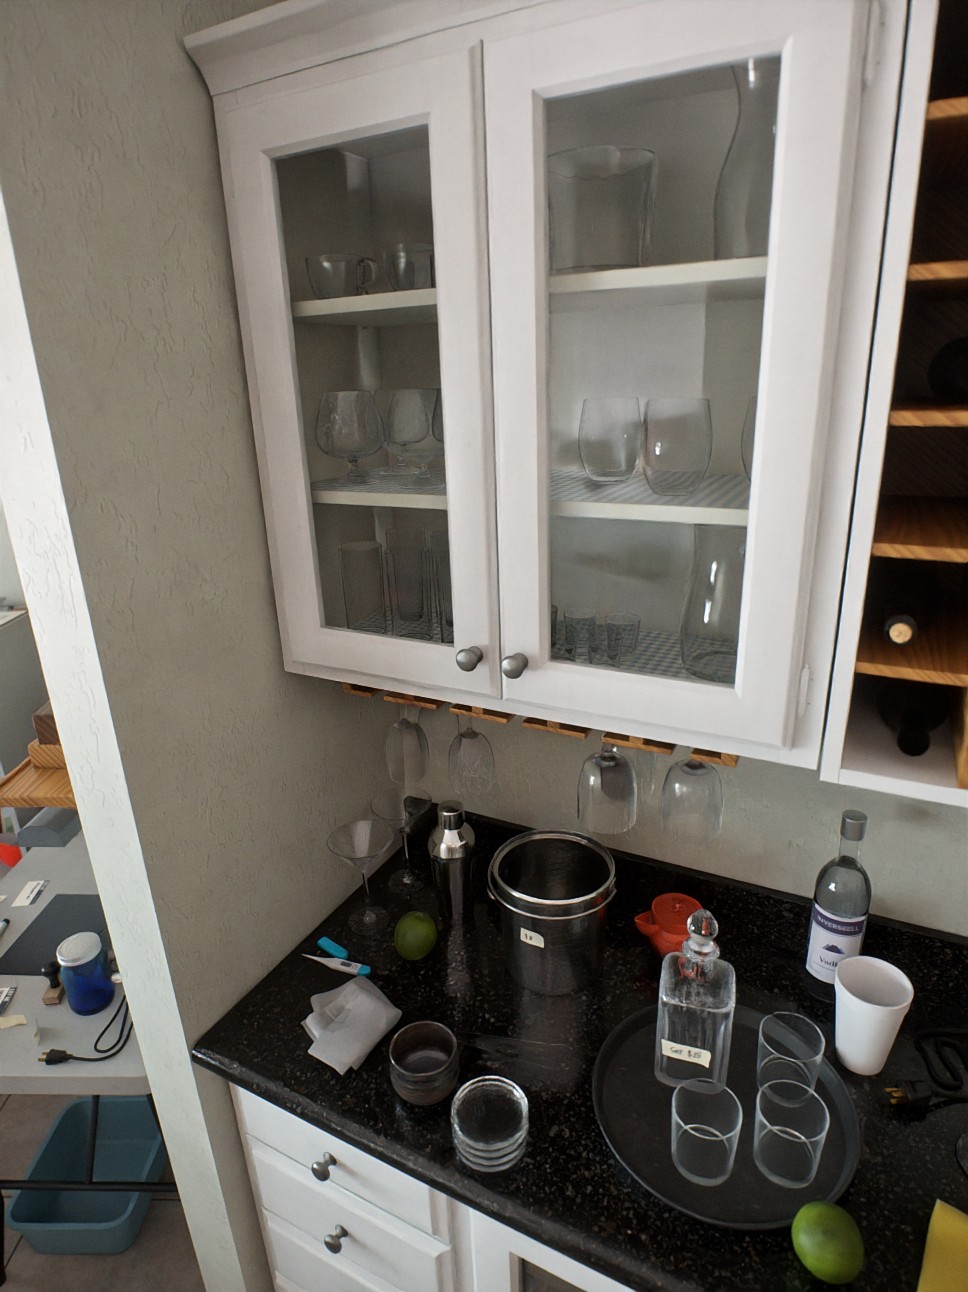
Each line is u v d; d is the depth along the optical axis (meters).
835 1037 1.070
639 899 1.341
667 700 0.864
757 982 1.174
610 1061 1.045
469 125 0.765
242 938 1.173
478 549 0.918
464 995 1.174
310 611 1.080
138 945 1.065
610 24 0.677
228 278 0.985
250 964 1.197
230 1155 1.210
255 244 0.929
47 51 0.743
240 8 0.941
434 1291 1.050
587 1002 1.151
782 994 1.149
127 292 0.860
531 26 0.716
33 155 0.747
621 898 1.358
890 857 1.127
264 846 1.192
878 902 1.157
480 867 1.480
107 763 0.952
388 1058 1.068
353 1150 1.028
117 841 1.001
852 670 0.756
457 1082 1.027
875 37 0.603
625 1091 0.999
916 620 0.751
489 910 1.360
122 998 1.419
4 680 2.065
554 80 0.714
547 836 1.264
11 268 0.751
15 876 1.790
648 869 1.312
